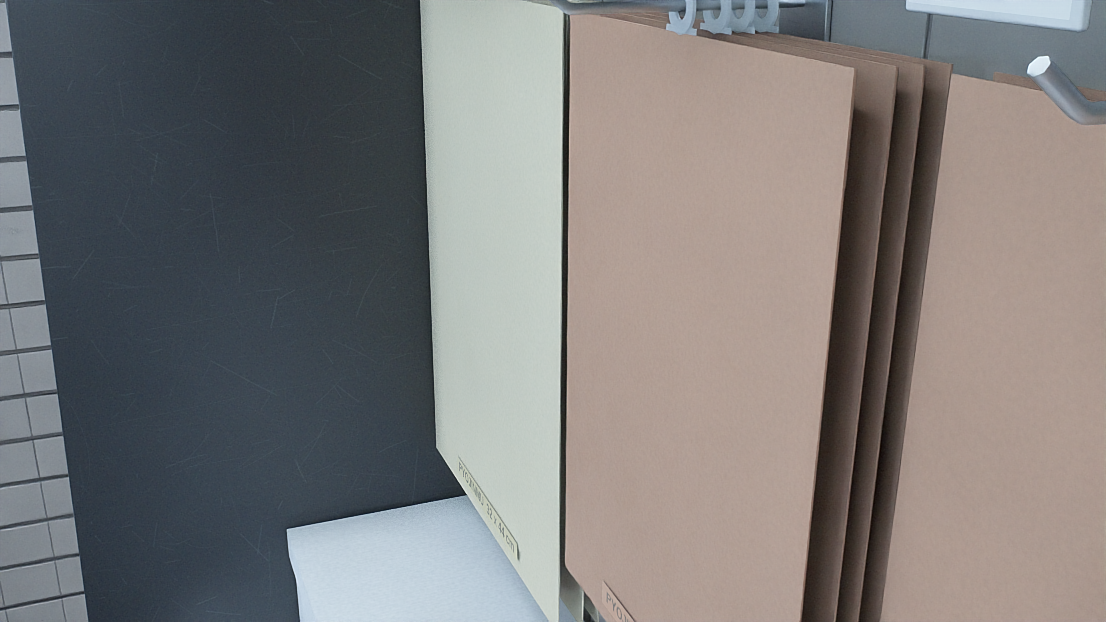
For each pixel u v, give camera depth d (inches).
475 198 32.48
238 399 38.25
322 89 35.81
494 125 29.99
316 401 39.36
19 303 85.72
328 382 39.29
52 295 34.79
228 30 34.14
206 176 35.35
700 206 19.76
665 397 22.18
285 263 37.27
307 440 39.74
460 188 33.82
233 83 34.71
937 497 16.28
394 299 39.18
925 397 16.32
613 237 23.54
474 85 31.25
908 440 16.83
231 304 37.04
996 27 16.40
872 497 18.31
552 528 30.06
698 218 19.88
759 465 19.04
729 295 19.23
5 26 78.64
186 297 36.40
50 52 32.49
